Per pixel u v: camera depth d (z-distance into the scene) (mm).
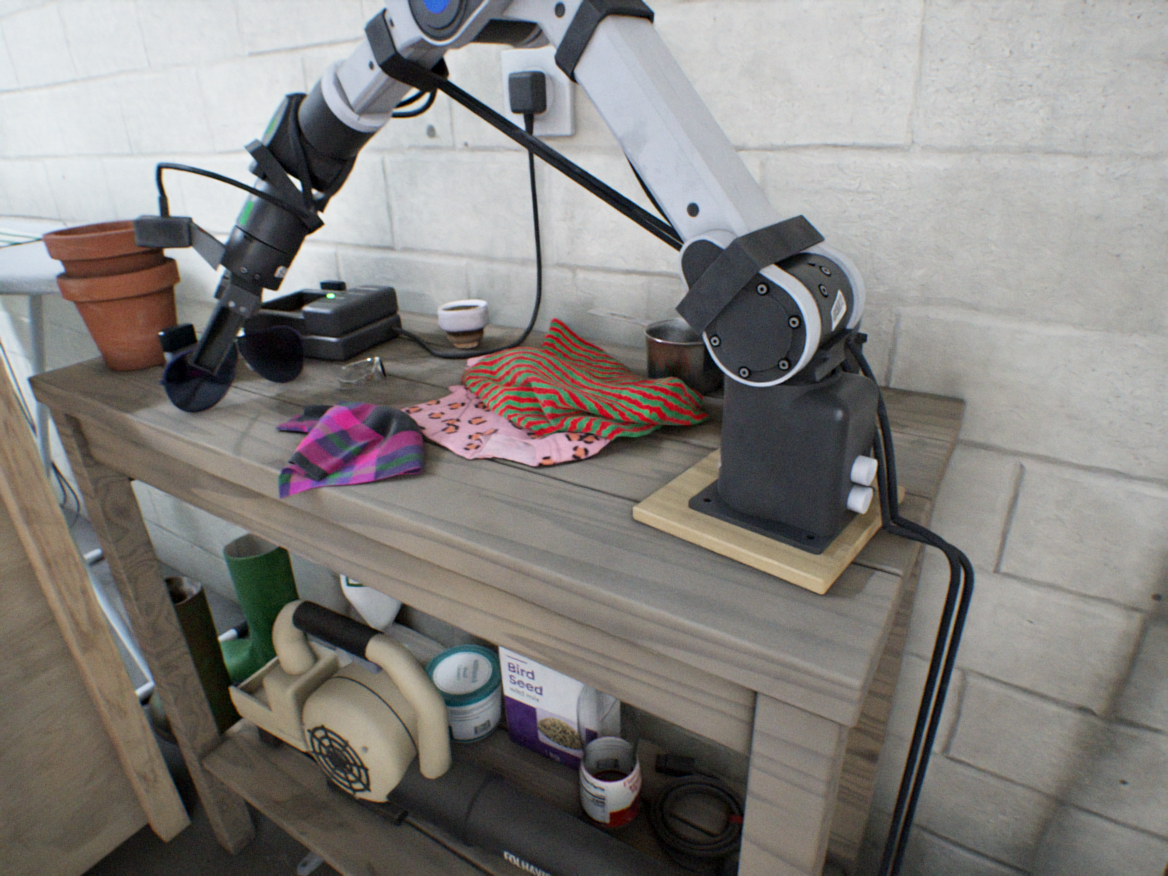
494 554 437
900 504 468
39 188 1451
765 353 378
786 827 398
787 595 387
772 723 374
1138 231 515
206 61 1012
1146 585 601
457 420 613
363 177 928
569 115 722
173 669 949
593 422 547
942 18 532
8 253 1083
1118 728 660
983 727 738
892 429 573
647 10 411
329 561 591
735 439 427
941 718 762
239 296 582
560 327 695
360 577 573
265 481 561
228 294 578
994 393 612
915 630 740
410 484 519
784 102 617
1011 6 506
